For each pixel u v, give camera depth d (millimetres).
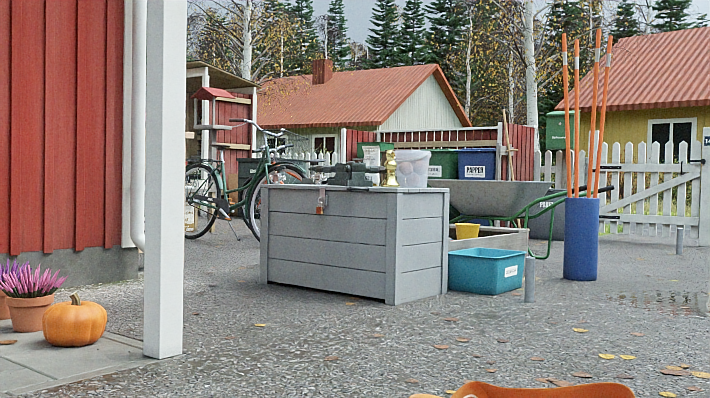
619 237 7316
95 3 3489
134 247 3724
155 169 2122
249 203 5654
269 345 2329
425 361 2165
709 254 5711
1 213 3153
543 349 2352
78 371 1982
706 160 6386
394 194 3100
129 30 3633
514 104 40564
